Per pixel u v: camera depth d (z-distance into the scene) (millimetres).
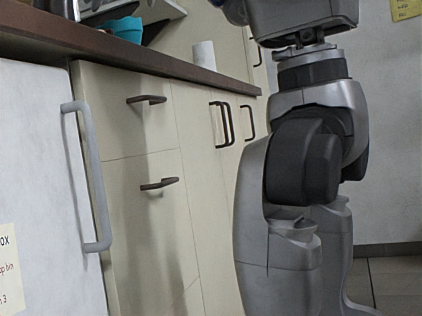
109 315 763
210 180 1320
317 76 696
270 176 640
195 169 1206
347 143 667
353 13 697
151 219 911
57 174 654
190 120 1217
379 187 2521
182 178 1105
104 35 756
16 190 570
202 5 2249
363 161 798
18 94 596
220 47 2235
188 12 2283
